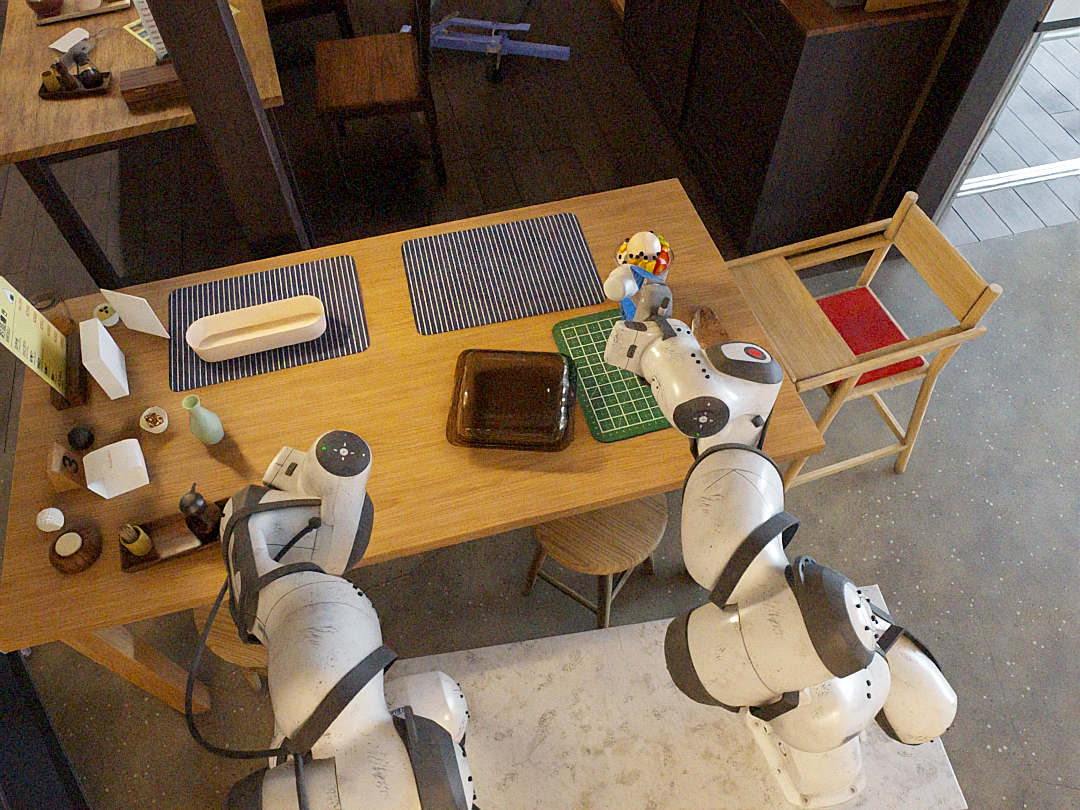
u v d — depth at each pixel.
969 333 1.641
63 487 1.380
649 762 1.280
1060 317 2.485
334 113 2.578
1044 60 3.264
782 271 1.763
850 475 2.186
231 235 2.772
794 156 2.323
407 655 1.937
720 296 1.609
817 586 0.744
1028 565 2.026
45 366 1.437
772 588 0.768
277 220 1.858
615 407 1.459
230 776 1.789
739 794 1.250
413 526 1.338
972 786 1.740
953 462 2.201
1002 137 2.985
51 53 2.295
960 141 2.233
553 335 1.557
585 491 1.368
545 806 1.247
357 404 1.480
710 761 1.279
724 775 1.266
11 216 2.861
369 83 2.608
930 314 2.502
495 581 2.039
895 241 1.822
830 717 0.784
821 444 1.409
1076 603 1.967
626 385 1.486
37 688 1.821
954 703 0.965
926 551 2.056
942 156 2.266
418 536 1.328
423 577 2.049
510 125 3.078
